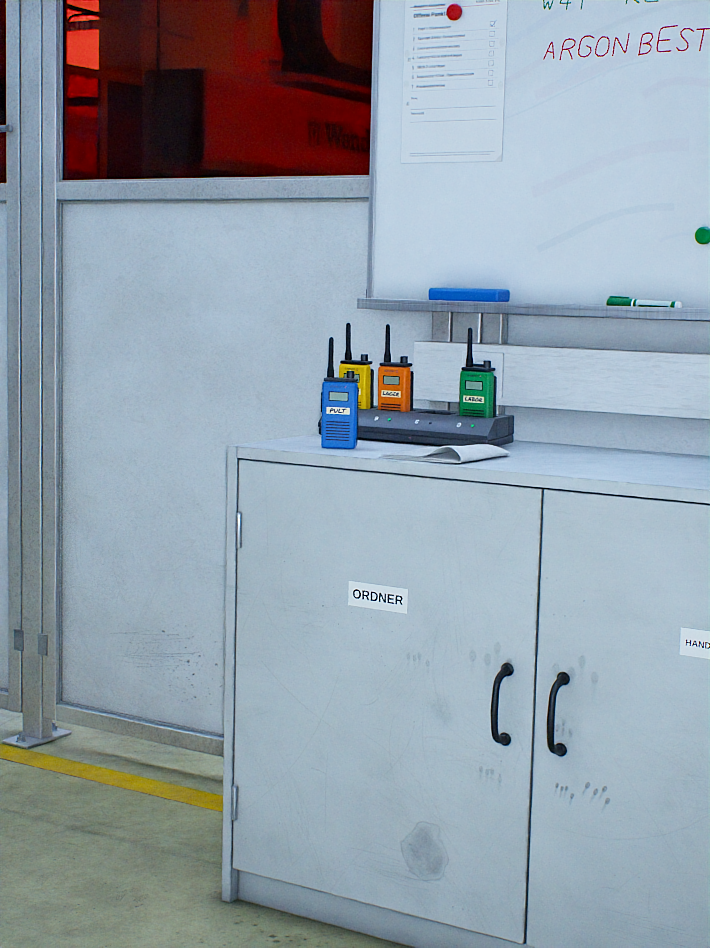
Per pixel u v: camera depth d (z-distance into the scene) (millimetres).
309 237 3122
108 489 3457
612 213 2719
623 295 2723
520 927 2417
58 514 3530
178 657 3398
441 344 2904
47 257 3463
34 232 3476
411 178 2919
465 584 2411
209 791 3299
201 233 3260
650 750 2276
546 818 2375
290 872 2638
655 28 2648
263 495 2594
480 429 2643
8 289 3532
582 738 2332
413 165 2914
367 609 2508
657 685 2261
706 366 2642
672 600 2237
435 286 2914
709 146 2619
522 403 2829
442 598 2434
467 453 2441
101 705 3527
